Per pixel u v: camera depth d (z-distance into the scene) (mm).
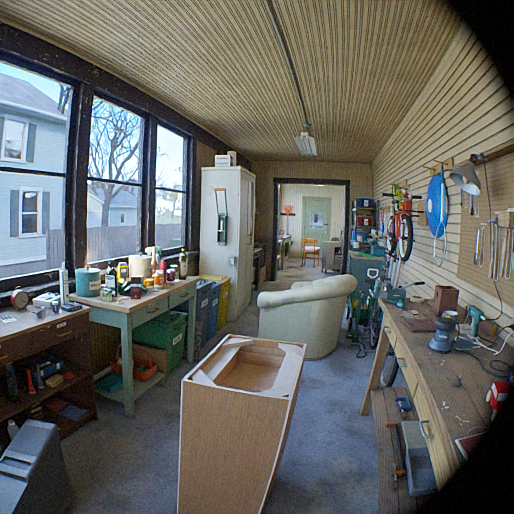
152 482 1369
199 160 4414
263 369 1397
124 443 1715
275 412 914
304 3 1330
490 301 1066
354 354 2943
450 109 1556
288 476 1361
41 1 1318
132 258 2651
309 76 2356
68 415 1820
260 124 4055
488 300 1091
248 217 4501
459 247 1545
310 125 3812
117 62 2303
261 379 1300
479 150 1201
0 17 1376
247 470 963
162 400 2280
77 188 2295
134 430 1867
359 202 5253
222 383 1278
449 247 1785
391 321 1419
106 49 2057
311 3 1314
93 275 2114
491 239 1035
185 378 1065
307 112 3336
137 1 1449
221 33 1822
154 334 2637
